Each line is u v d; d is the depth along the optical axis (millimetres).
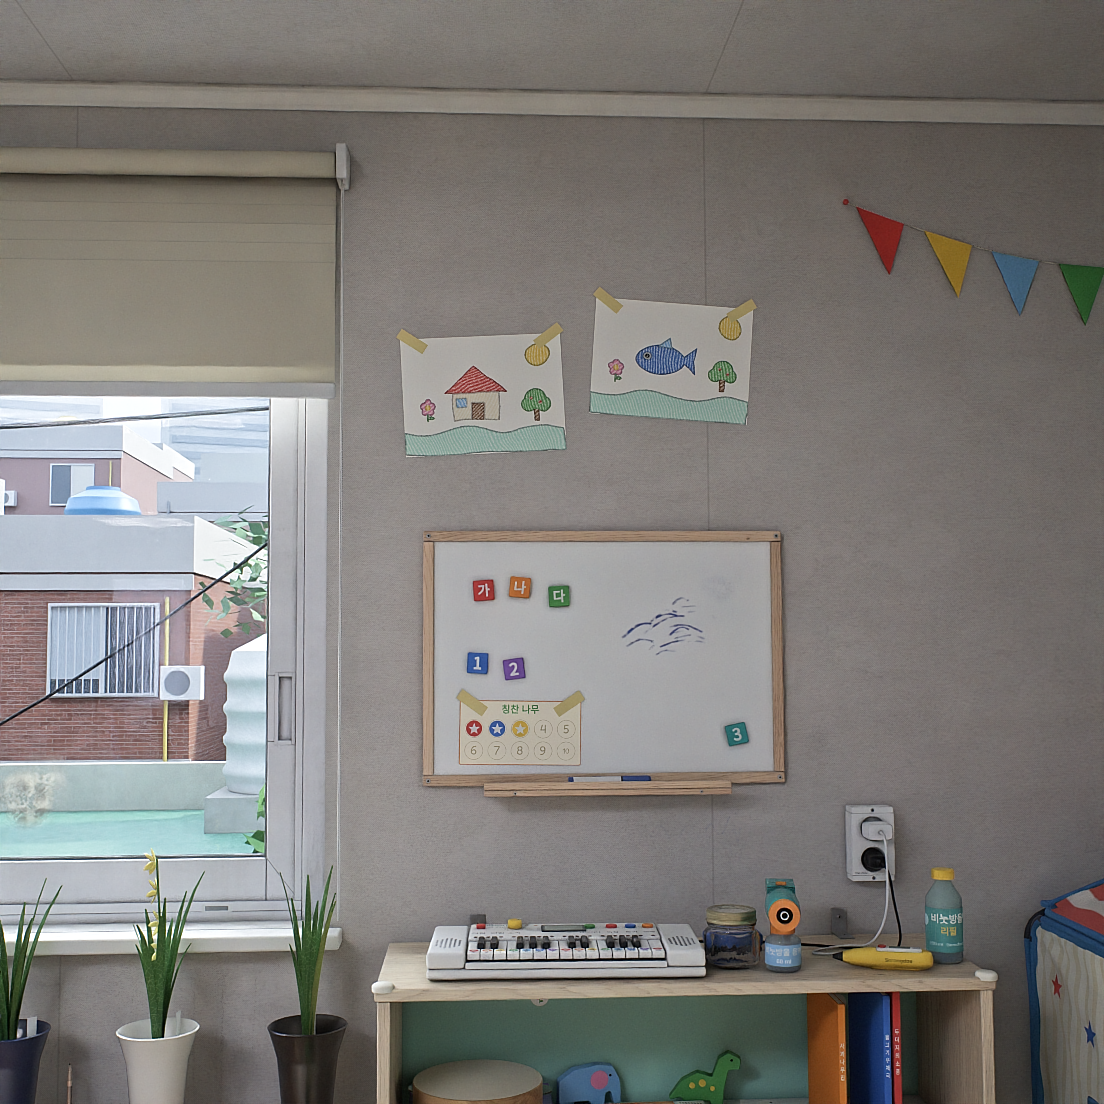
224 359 2219
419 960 2044
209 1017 2162
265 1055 2163
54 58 2144
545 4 1973
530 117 2297
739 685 2238
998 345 2318
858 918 2234
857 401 2296
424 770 2192
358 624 2219
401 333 2255
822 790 2246
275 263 2235
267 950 2117
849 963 1985
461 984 1897
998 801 2262
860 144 2328
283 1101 2020
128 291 2217
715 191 2307
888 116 2326
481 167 2286
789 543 2272
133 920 2226
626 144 2303
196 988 2164
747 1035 2192
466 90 2265
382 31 2056
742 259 2301
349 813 2197
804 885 2233
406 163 2278
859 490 2285
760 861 2231
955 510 2293
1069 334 2327
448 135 2286
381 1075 1867
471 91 2265
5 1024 2021
